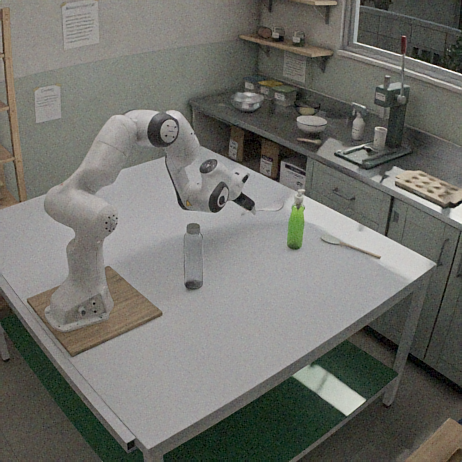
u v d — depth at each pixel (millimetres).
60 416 2301
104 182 1551
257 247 2078
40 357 2291
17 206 2305
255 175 2622
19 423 2240
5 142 2693
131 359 1546
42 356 2298
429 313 2404
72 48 2709
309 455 2179
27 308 1717
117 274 1873
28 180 2880
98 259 1600
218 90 3467
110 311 1701
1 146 2469
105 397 1414
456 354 2339
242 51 3447
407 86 2594
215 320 1710
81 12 2641
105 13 2735
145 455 1338
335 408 2110
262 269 1955
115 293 1781
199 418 1369
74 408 2058
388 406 2400
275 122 3030
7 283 1830
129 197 2394
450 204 2260
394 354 2720
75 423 1992
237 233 2160
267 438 1978
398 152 2702
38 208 2293
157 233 2142
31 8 2454
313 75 3234
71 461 2094
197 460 1881
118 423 1343
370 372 2285
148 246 2060
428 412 2371
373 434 2271
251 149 3714
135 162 3301
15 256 1971
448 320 2325
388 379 2247
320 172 2692
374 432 2281
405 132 2828
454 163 2643
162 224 2202
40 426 2239
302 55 3243
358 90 3008
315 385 2221
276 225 2223
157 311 1712
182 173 1917
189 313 1735
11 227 2151
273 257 2023
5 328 2437
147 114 1605
